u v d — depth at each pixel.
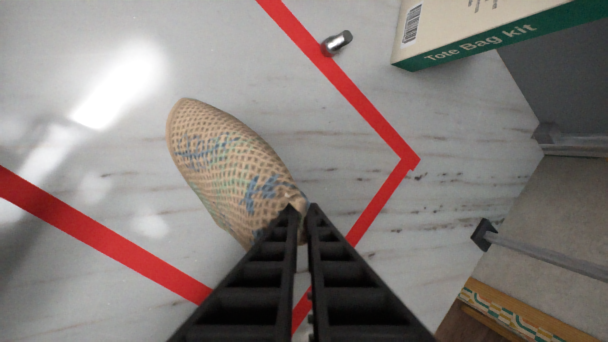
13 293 0.370
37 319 0.383
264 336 0.064
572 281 0.969
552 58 0.586
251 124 0.462
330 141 0.518
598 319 0.869
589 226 1.031
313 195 0.516
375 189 0.565
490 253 1.221
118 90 0.390
